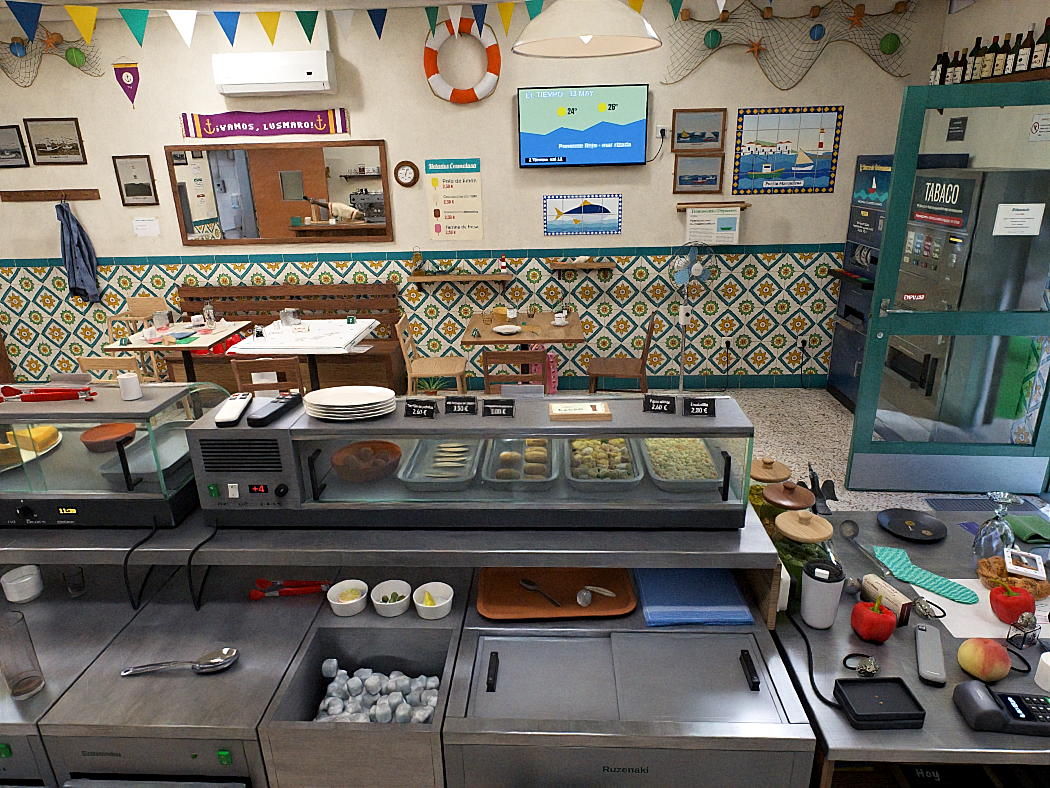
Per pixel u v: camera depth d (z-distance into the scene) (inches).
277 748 48.71
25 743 49.76
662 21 183.89
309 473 55.63
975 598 60.65
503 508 57.41
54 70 195.69
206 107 197.11
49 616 60.74
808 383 216.62
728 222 195.98
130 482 56.77
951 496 147.71
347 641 58.85
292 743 48.48
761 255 203.74
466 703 49.97
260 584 63.79
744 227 201.22
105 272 215.47
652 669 52.90
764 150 193.48
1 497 59.48
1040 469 144.48
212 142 200.36
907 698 49.06
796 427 186.60
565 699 50.90
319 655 58.60
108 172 204.80
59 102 198.62
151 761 49.76
